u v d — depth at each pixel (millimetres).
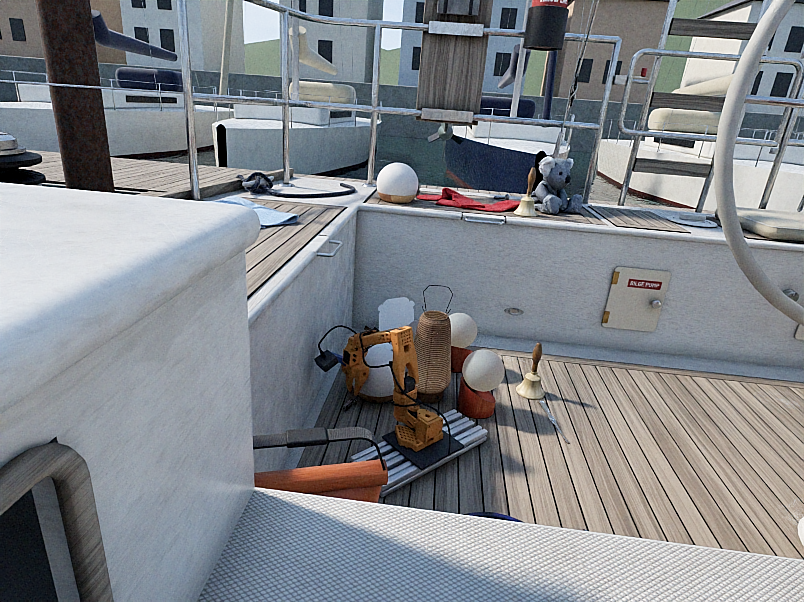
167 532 288
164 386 267
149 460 260
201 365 309
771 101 869
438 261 1747
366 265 1779
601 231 1644
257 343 851
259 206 1471
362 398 1360
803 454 1277
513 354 1688
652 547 411
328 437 623
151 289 224
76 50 4275
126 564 249
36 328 165
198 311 297
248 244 338
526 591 364
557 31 1686
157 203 331
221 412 347
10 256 213
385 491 1030
